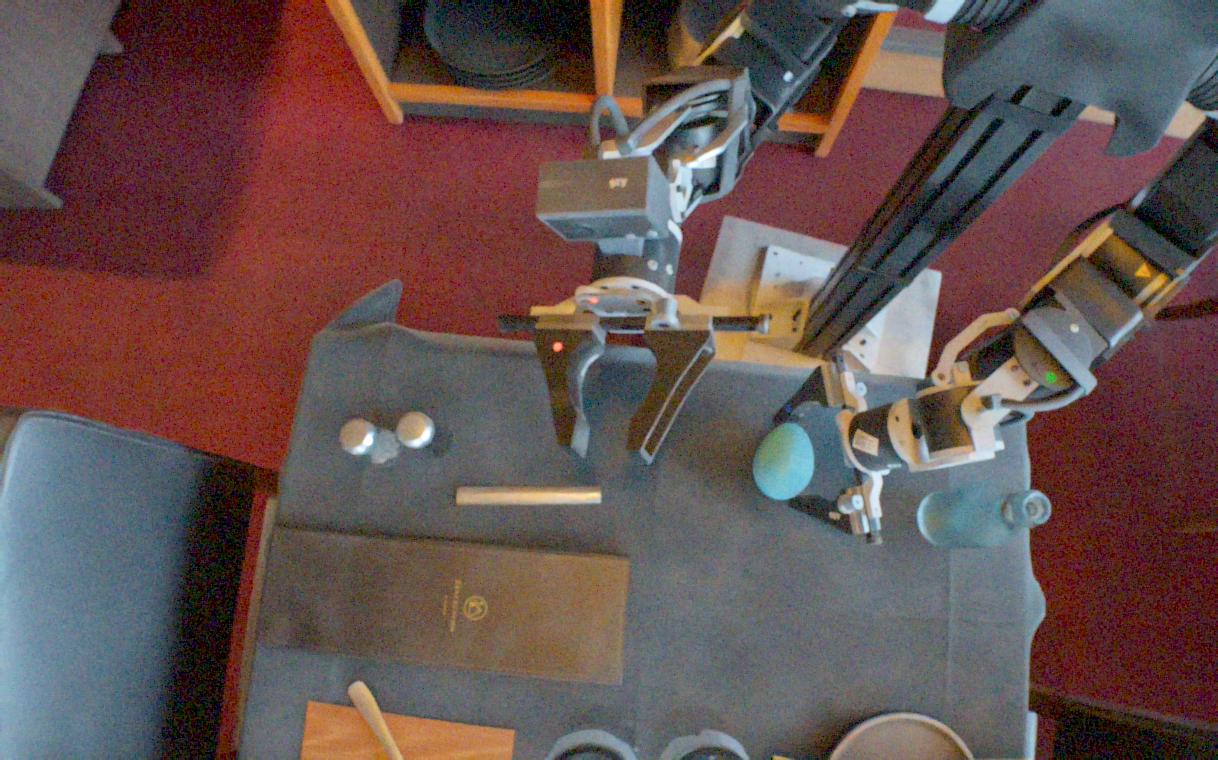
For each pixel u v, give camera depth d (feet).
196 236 5.222
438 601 2.136
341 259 5.159
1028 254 5.167
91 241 5.225
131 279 5.132
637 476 2.278
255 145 5.432
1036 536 4.615
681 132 1.571
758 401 2.343
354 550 2.175
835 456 2.294
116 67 5.687
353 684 2.096
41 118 4.940
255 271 5.139
